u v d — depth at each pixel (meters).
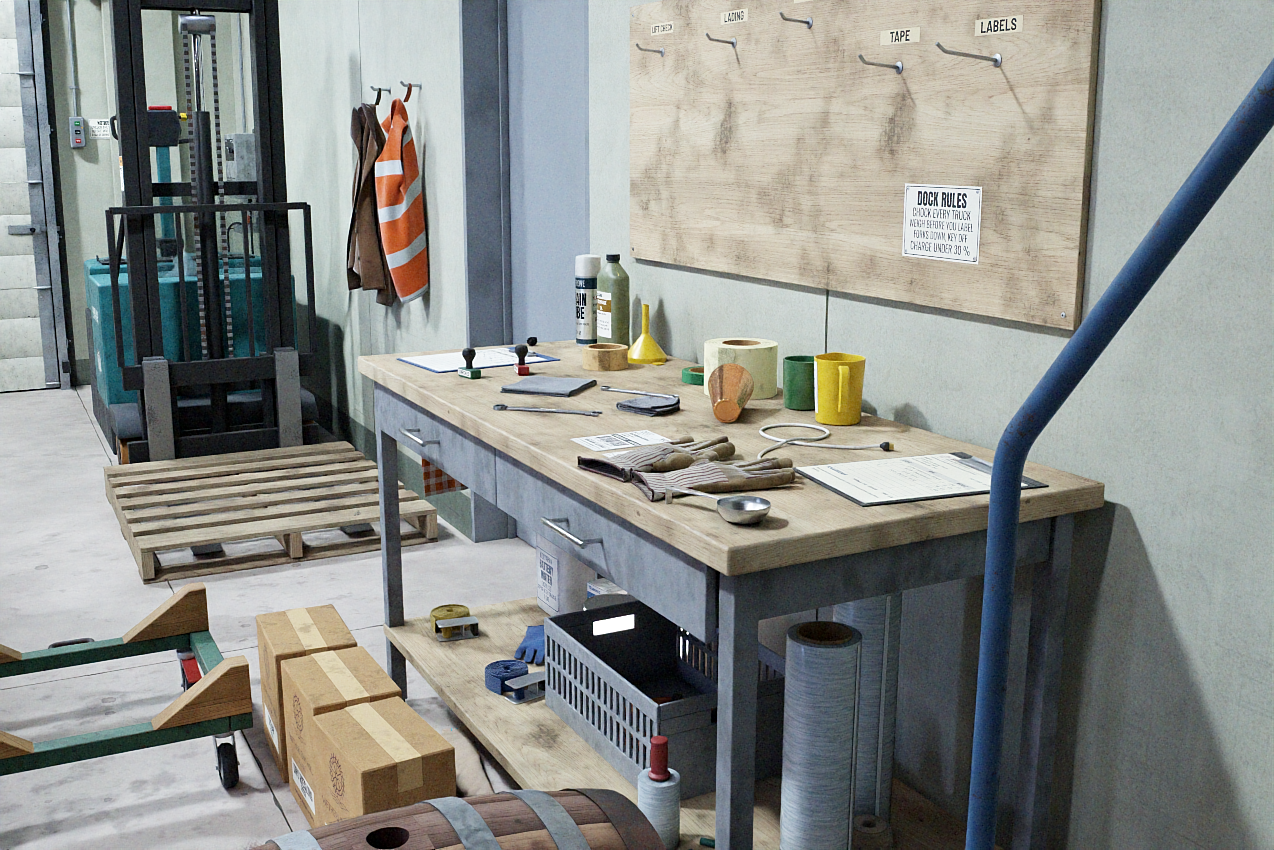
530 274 4.281
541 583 3.269
